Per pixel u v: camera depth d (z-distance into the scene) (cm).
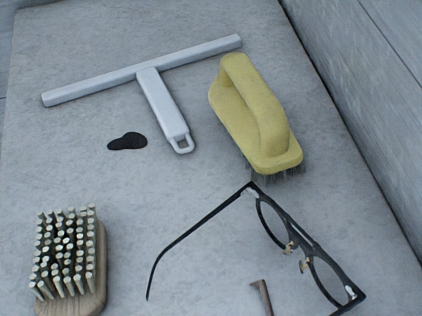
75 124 68.9
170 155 63.5
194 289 51.4
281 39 76.3
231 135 60.3
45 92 71.7
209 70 73.4
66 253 51.1
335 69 63.8
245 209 57.1
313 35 69.6
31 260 55.6
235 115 61.3
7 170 64.7
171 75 73.5
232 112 61.7
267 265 52.3
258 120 54.4
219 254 53.7
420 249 50.4
